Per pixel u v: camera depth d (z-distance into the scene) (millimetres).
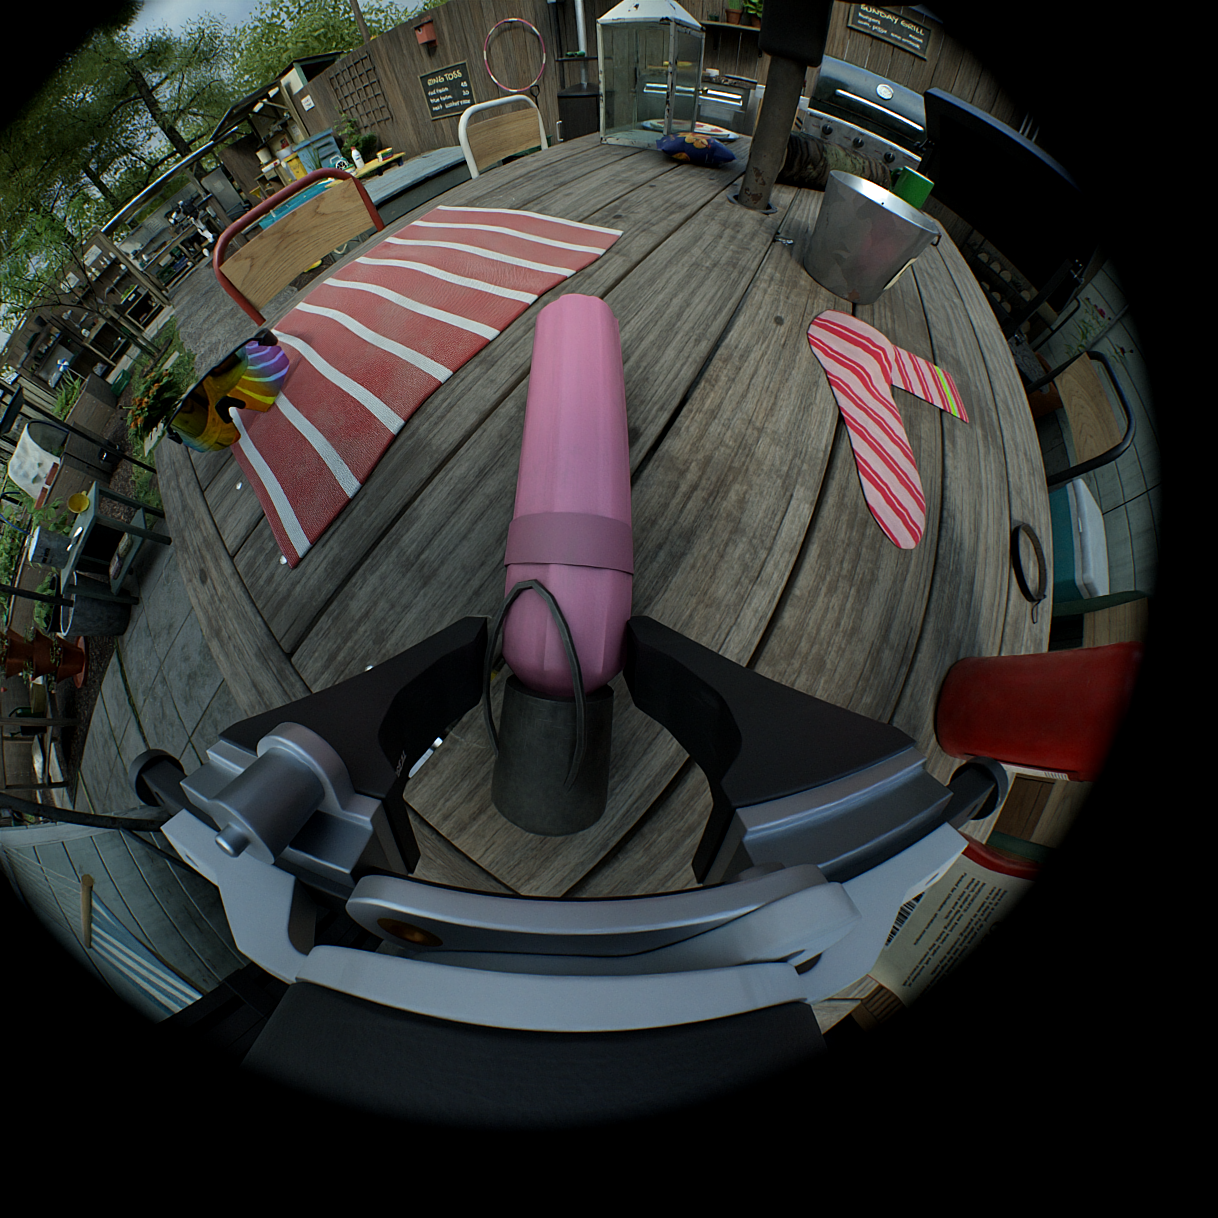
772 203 265
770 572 127
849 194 116
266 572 171
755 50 605
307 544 169
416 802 113
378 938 113
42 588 756
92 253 2063
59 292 1861
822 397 155
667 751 108
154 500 1371
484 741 121
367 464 183
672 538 142
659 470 155
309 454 198
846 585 116
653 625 97
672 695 75
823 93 454
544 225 272
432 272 265
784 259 212
